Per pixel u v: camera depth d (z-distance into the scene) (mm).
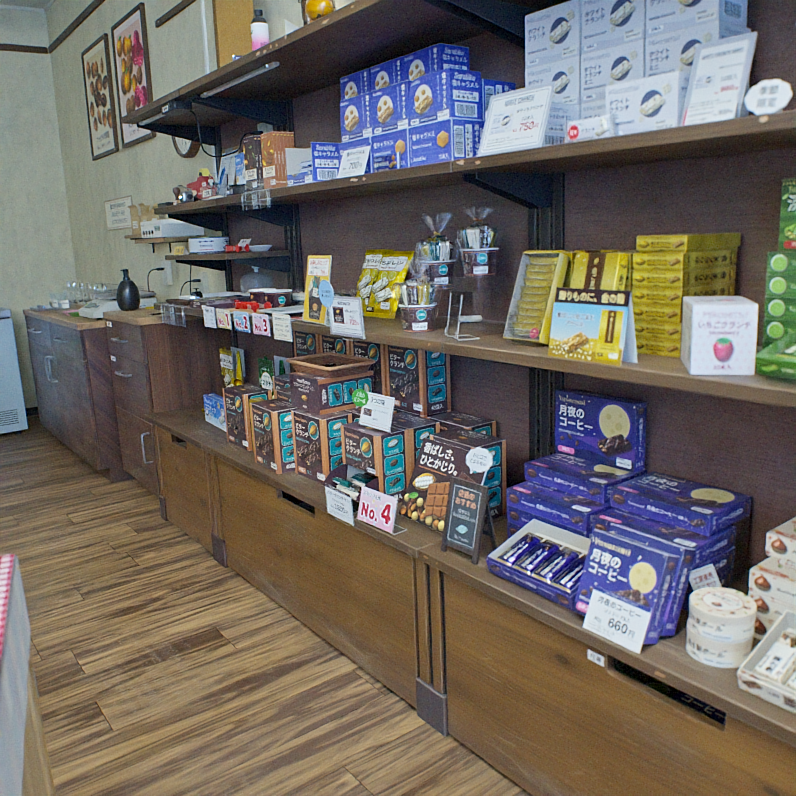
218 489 2597
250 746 1697
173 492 2990
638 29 1323
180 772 1617
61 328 3743
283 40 1805
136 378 3190
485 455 1679
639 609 1210
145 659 2075
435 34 1763
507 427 1951
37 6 4815
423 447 1844
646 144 1168
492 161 1441
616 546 1270
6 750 725
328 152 2016
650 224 1515
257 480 2315
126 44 3734
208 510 2704
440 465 1780
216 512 2637
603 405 1611
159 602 2409
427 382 2023
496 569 1480
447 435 1827
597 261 1348
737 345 1109
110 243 4496
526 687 1456
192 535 2890
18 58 4843
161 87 3489
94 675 2003
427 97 1647
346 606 1988
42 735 1129
